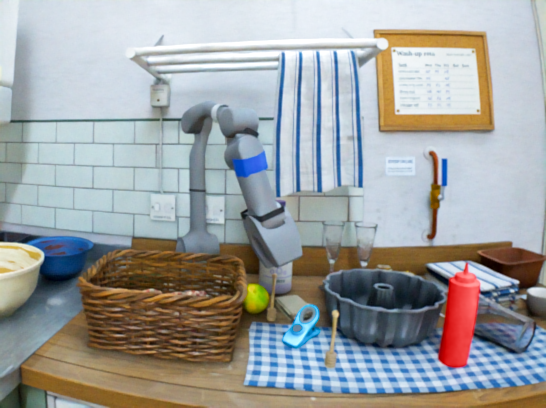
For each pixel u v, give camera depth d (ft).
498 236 2.814
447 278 2.337
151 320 1.890
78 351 1.944
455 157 2.999
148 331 1.902
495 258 2.599
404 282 2.290
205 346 1.857
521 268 2.201
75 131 3.968
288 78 2.741
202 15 3.727
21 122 4.164
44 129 4.072
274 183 2.707
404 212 3.099
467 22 3.025
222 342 1.854
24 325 2.207
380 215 3.158
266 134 3.458
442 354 1.549
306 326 2.042
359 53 2.655
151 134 3.745
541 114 2.756
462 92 2.974
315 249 3.227
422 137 3.100
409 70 3.127
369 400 1.383
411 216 3.078
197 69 3.328
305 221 3.315
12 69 3.448
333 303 2.070
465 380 1.334
